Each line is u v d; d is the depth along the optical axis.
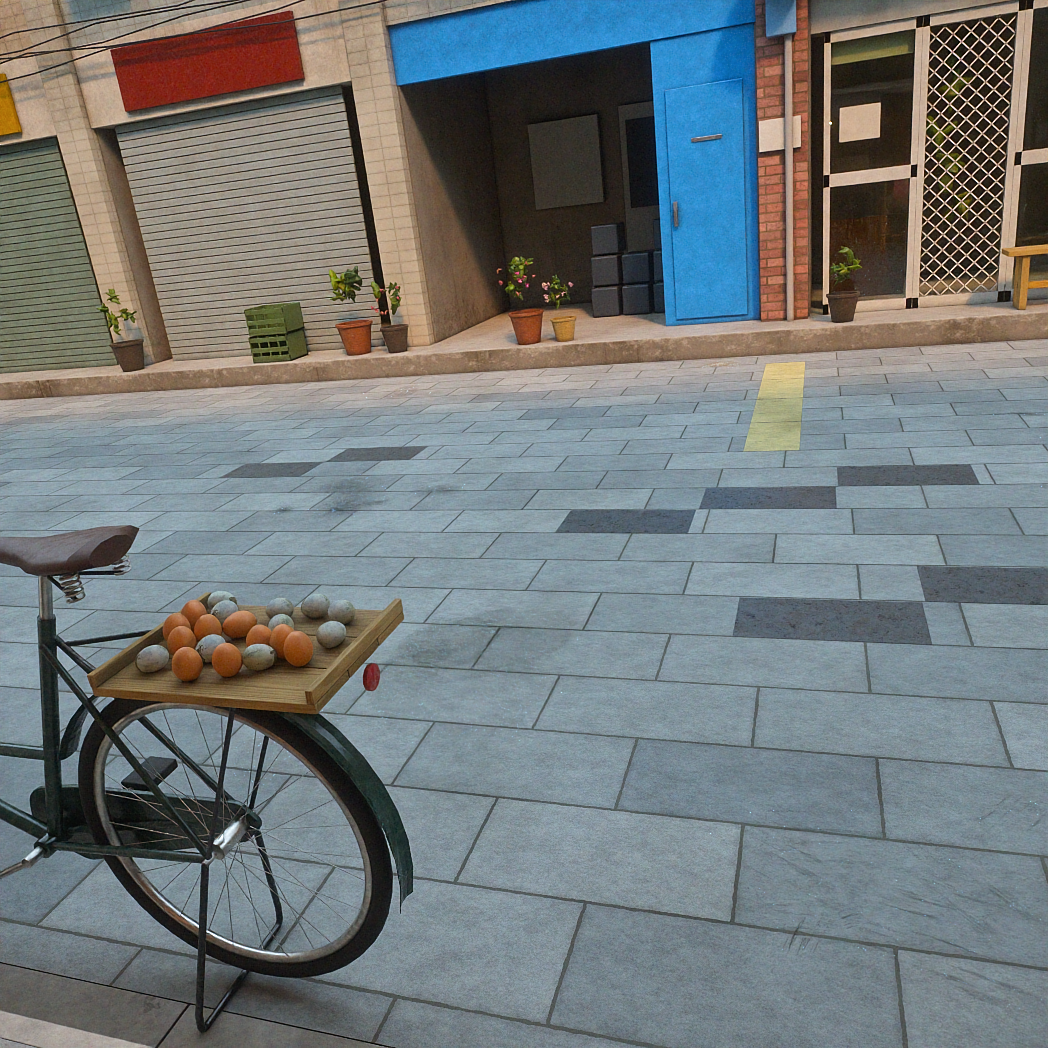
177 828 1.715
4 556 1.473
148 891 1.739
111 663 1.381
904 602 2.907
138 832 1.757
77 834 1.782
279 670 1.338
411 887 1.551
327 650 1.383
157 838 1.745
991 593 2.895
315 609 1.479
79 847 1.709
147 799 1.710
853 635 2.742
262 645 1.337
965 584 2.976
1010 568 3.050
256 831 1.650
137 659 1.365
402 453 5.518
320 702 1.242
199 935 1.577
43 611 1.531
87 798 1.677
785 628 2.835
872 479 4.064
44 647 1.552
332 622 1.384
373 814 1.484
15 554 1.460
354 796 1.464
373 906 1.542
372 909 1.547
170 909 1.744
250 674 1.337
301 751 1.454
